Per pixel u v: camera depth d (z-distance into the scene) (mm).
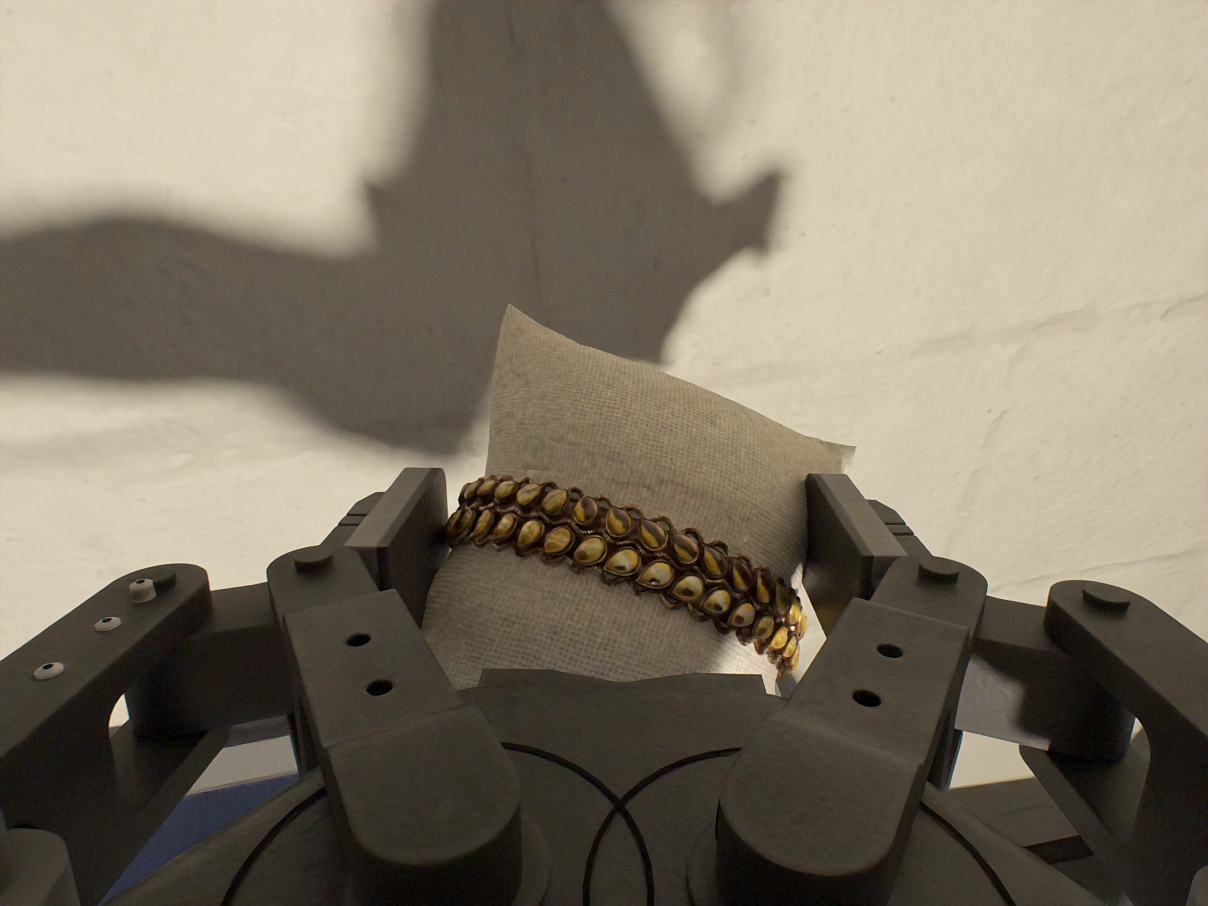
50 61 230
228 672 101
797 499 143
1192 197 338
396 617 84
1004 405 406
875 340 360
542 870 59
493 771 59
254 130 252
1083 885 1000
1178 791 78
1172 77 298
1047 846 961
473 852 52
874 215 315
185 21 229
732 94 272
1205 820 75
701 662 125
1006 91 290
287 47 238
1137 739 768
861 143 293
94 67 233
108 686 84
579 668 123
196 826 393
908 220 320
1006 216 327
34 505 337
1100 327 381
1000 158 308
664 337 337
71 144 246
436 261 294
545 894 58
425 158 268
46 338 287
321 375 319
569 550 125
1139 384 414
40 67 231
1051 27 277
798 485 145
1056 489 465
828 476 142
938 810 67
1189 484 486
